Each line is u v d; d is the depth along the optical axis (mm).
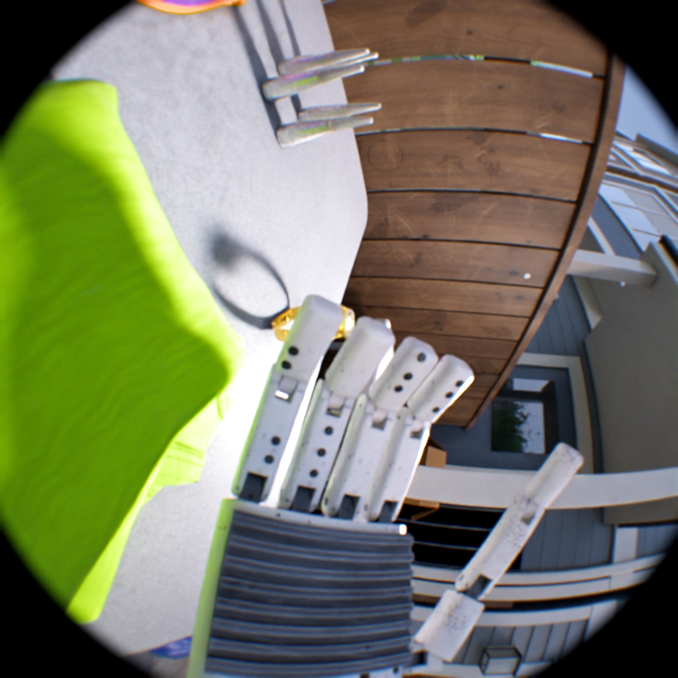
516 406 1880
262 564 63
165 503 109
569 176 403
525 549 1270
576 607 835
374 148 507
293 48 166
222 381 92
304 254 246
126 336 62
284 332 183
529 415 1806
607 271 1167
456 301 838
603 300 2045
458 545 1438
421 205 598
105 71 51
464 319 899
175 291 75
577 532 1191
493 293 761
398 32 289
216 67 103
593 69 205
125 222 55
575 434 1598
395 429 114
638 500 514
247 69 127
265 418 92
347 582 70
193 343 83
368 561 77
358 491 100
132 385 64
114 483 53
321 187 266
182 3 59
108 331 56
